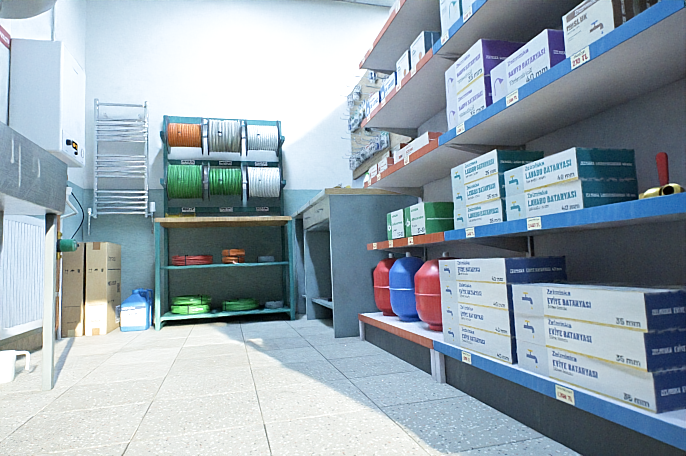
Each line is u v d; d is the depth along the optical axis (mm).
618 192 1005
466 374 1329
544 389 968
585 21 955
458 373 1375
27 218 2209
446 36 1501
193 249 3574
